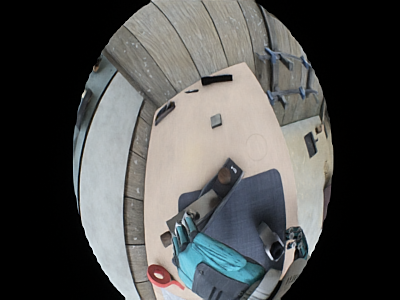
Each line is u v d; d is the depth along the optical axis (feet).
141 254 1.154
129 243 1.025
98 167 0.774
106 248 0.518
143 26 0.696
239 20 0.847
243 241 0.746
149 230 1.250
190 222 0.268
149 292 0.828
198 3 0.599
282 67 1.392
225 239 0.823
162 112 1.805
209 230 0.914
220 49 1.443
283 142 0.806
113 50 0.647
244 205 0.843
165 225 1.154
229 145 1.081
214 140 1.180
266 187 0.792
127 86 1.374
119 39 0.543
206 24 1.015
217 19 0.914
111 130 1.062
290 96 2.027
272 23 0.472
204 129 1.290
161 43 1.186
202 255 0.185
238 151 1.018
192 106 1.528
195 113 1.450
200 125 1.339
